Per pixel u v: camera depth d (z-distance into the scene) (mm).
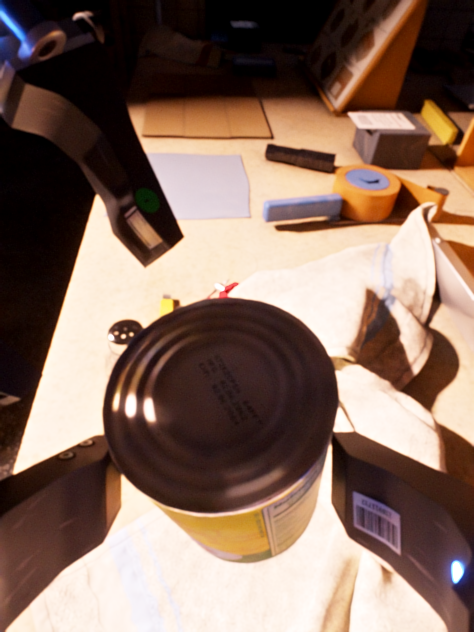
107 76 155
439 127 948
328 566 292
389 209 664
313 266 543
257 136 877
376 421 364
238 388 129
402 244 585
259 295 460
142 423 124
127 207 155
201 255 585
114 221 165
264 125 921
